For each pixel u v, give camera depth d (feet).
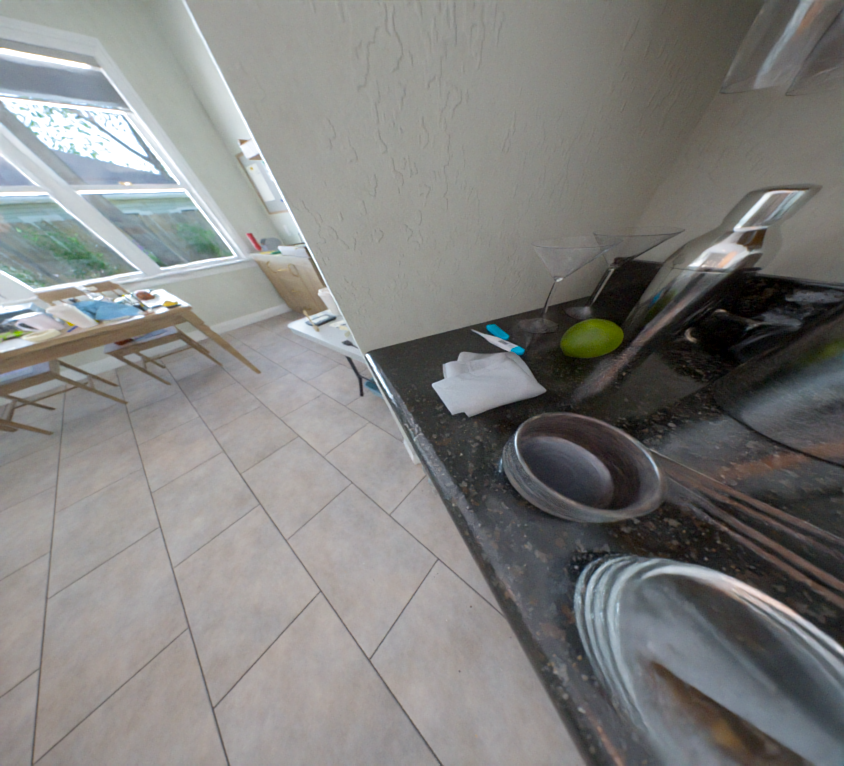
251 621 2.252
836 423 0.567
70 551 2.897
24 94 4.220
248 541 2.821
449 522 2.807
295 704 1.846
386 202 0.820
